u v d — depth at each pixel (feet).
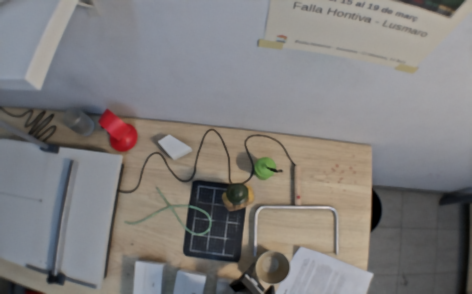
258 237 2.787
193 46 1.718
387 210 5.392
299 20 1.372
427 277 5.010
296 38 1.521
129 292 2.606
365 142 3.036
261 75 1.978
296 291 2.645
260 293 2.187
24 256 2.351
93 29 1.582
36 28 0.614
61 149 2.655
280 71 1.895
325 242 2.780
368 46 1.473
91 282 2.326
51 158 2.627
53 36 0.648
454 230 5.270
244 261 2.723
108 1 1.335
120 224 2.788
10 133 3.025
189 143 3.029
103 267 2.398
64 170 2.599
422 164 3.573
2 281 4.490
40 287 2.562
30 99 2.841
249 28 1.496
